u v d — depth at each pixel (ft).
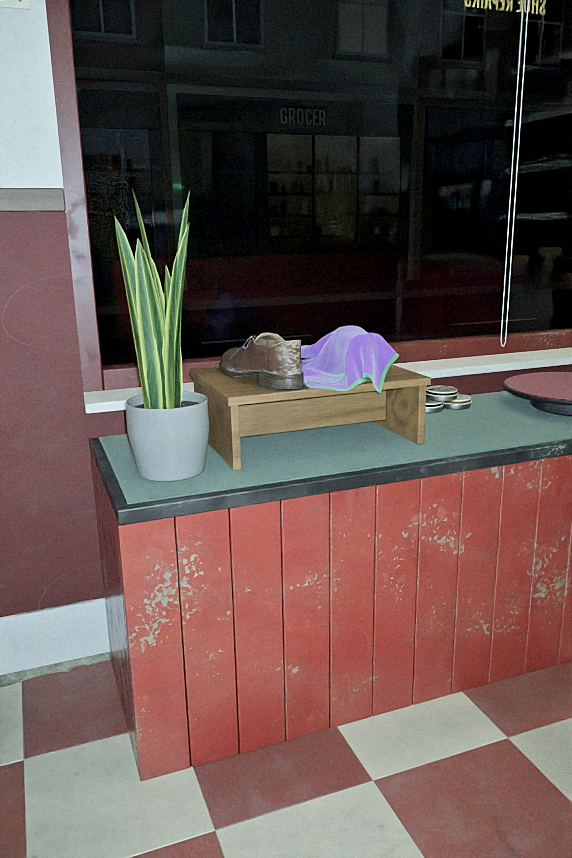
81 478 5.150
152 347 3.981
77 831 3.926
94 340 5.309
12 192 4.495
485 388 6.248
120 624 4.319
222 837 3.870
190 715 4.271
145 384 4.073
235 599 4.183
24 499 5.040
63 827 3.954
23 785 4.261
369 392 4.995
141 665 4.068
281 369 4.253
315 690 4.565
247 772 4.332
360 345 4.384
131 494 3.917
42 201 4.570
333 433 5.017
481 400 5.892
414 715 4.811
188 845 3.825
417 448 4.643
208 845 3.822
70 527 5.212
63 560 5.255
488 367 6.157
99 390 5.415
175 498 3.874
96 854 3.779
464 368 6.070
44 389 4.902
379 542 4.455
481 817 3.972
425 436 4.906
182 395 4.384
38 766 4.410
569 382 5.691
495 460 4.542
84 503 5.205
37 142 4.511
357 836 3.862
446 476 4.515
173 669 4.150
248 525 4.091
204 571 4.063
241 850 3.787
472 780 4.238
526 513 4.838
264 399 4.215
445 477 4.514
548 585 5.086
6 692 5.130
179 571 4.011
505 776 4.264
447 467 4.419
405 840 3.831
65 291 4.792
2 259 4.604
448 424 5.194
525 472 4.744
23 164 4.513
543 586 5.071
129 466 4.387
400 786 4.203
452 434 4.942
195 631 4.139
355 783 4.231
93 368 5.357
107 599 5.104
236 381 4.574
